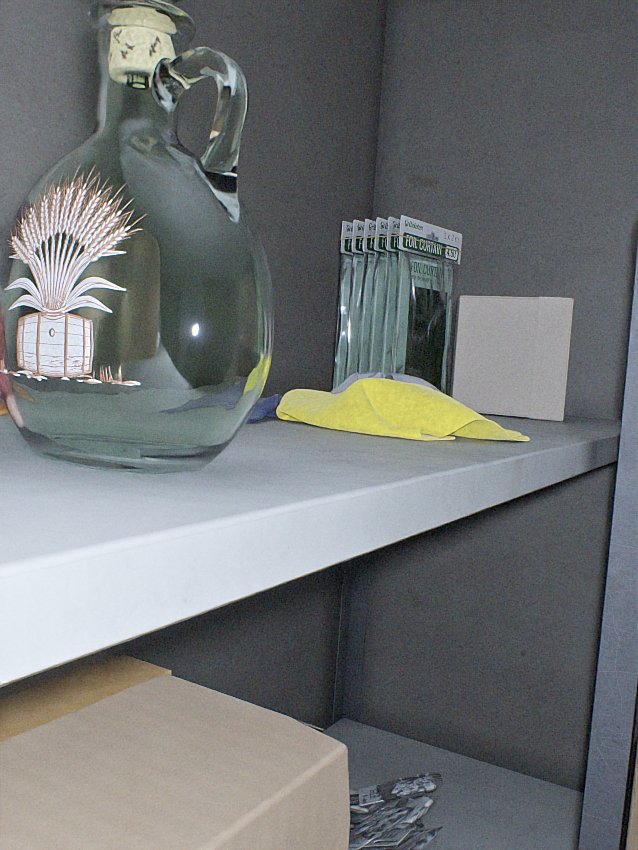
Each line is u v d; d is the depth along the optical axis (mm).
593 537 1191
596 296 1180
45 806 396
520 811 1119
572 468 653
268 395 1145
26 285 329
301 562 291
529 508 1239
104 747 460
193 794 417
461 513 433
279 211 1125
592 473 1189
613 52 1157
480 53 1259
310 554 296
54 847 363
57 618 193
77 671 566
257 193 1076
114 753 454
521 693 1253
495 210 1254
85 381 310
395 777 1193
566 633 1215
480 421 604
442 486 405
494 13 1246
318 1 1159
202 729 492
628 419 689
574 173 1191
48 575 190
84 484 293
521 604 1249
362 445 512
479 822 1085
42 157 770
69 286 313
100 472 325
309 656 1320
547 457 580
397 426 611
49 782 418
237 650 1137
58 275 317
